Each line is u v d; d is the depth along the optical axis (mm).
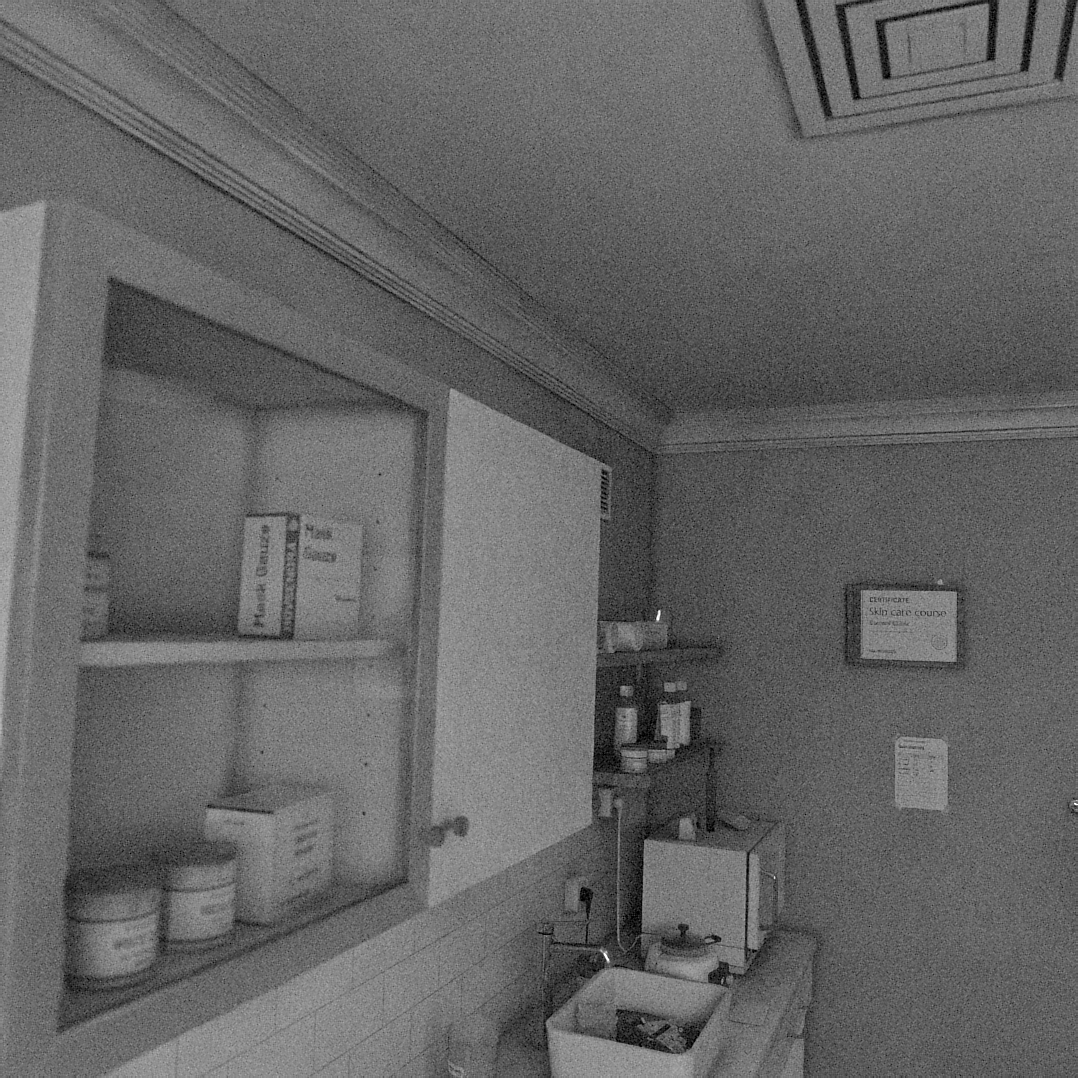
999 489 2753
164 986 788
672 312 2104
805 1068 2817
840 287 1911
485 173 1477
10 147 1001
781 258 1774
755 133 1326
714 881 2517
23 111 1015
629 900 2920
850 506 2922
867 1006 2764
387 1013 1659
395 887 1119
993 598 2732
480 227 1683
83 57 1061
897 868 2768
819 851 2863
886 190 1481
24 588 676
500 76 1208
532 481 1491
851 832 2830
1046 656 2661
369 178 1481
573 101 1262
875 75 1149
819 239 1680
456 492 1262
